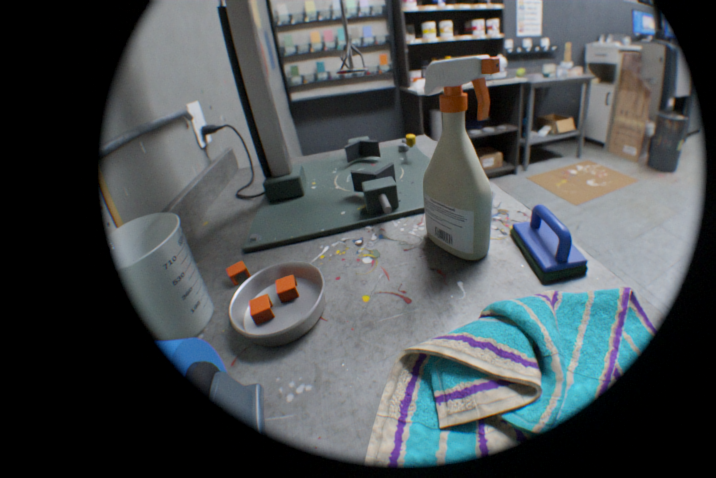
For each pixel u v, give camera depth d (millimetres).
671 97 2258
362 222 461
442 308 299
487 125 2434
